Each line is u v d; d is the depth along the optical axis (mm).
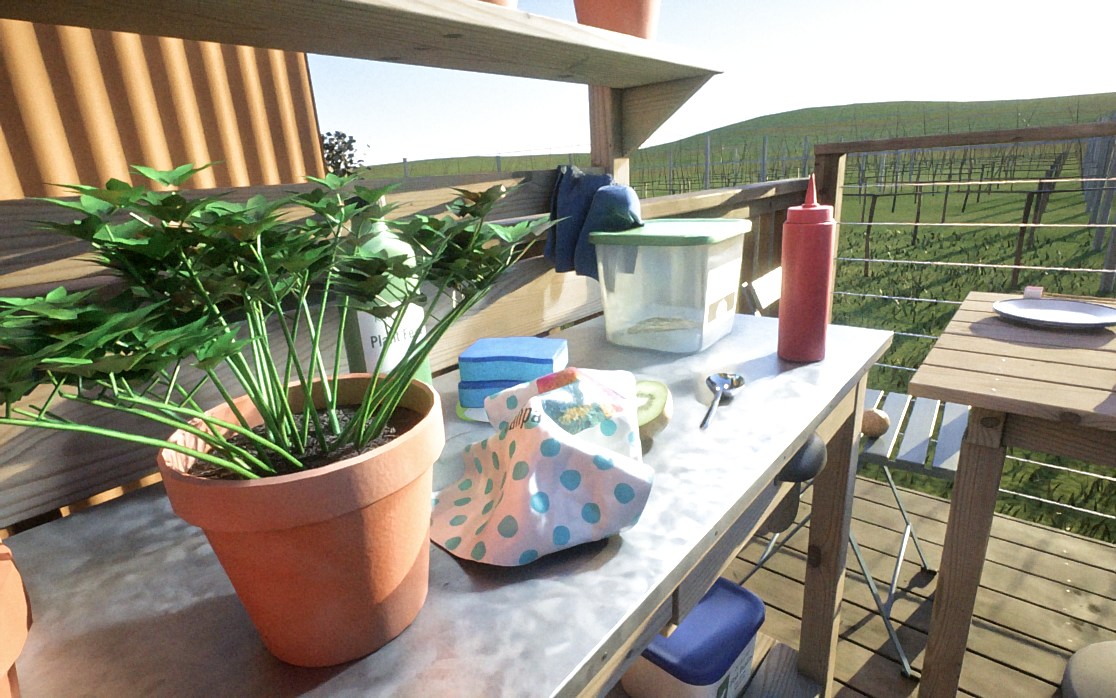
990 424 825
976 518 886
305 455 279
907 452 1121
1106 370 851
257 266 224
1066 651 1232
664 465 444
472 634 291
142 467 474
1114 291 4169
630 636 303
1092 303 1119
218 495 225
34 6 342
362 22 420
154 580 348
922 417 1263
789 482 525
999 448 841
